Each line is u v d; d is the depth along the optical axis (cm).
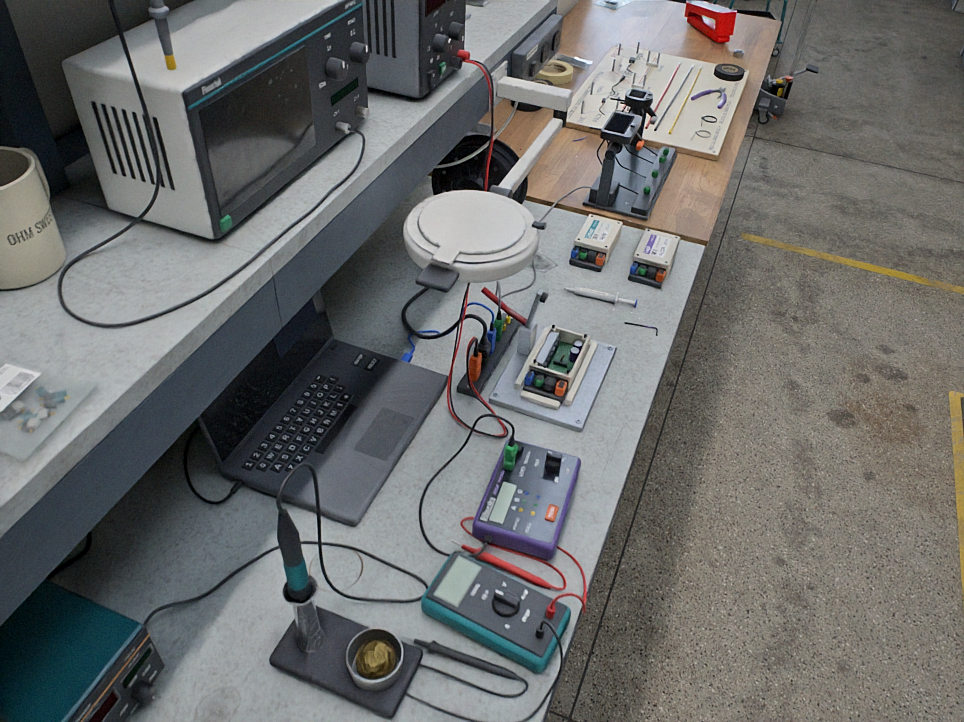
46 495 53.5
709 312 281.5
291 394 114.0
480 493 104.6
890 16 541.3
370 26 92.4
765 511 216.1
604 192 157.1
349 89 85.5
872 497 221.6
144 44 67.9
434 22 93.0
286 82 74.1
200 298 66.5
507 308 120.8
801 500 219.6
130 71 60.7
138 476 62.5
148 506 100.4
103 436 57.2
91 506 58.2
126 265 69.5
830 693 178.2
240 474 102.7
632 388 121.1
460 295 136.4
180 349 62.9
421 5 88.6
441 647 86.8
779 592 197.2
